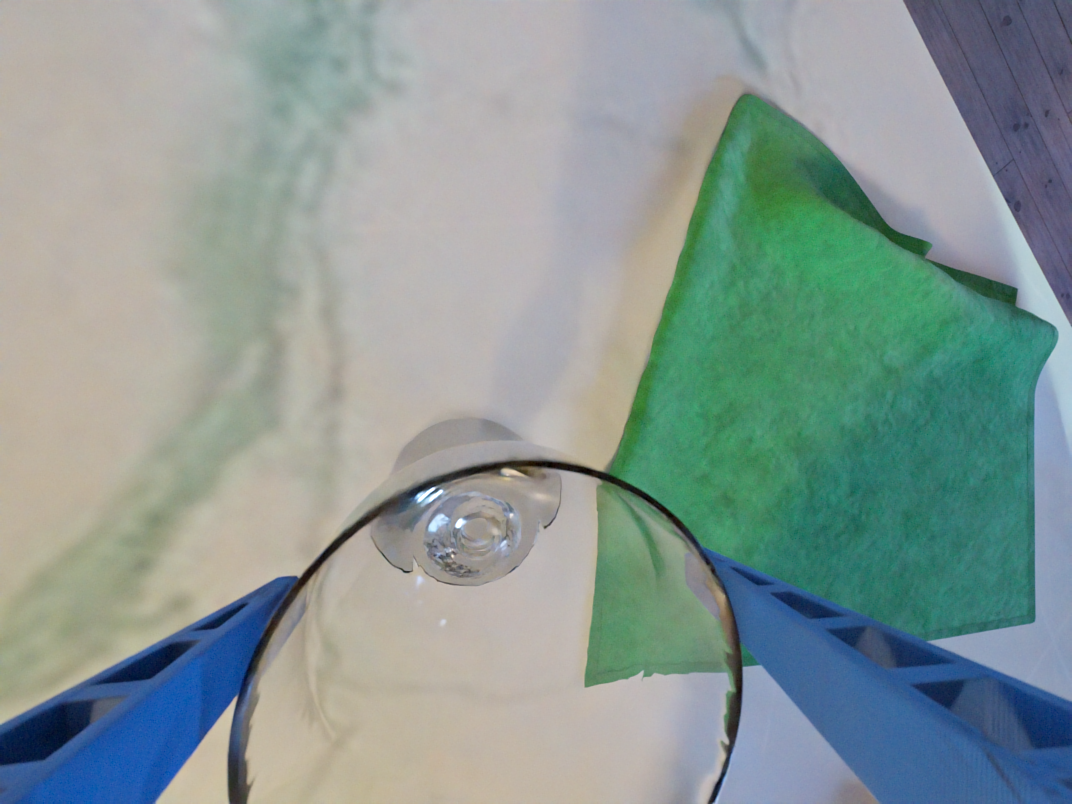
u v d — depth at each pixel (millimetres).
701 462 257
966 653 309
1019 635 321
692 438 256
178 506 197
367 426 216
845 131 282
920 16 1316
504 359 231
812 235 257
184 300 197
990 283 310
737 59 263
